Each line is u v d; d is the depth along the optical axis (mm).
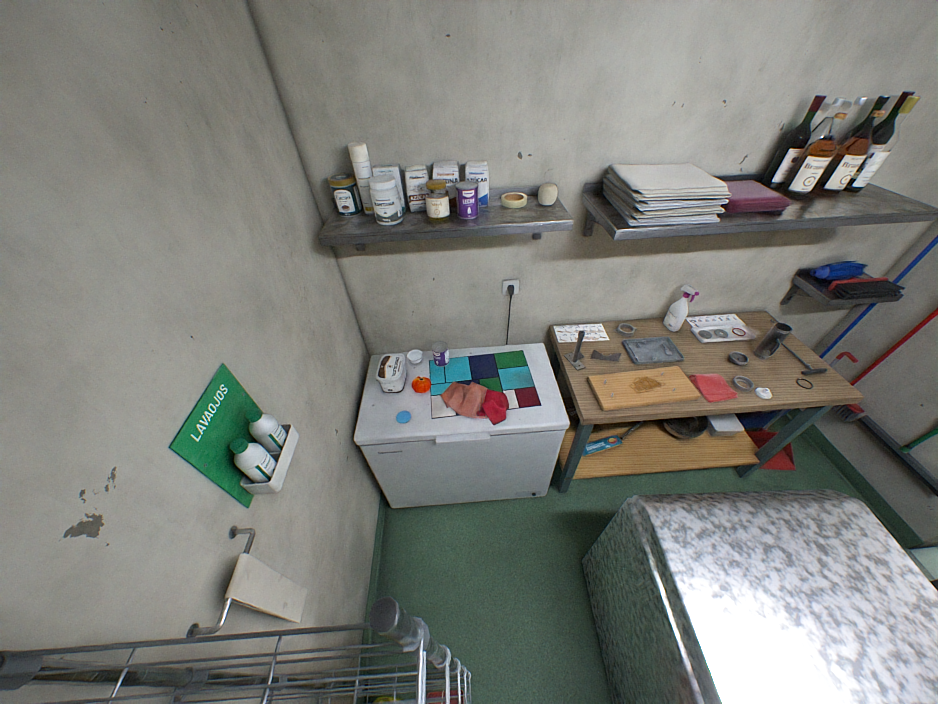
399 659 1578
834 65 1179
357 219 1299
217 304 777
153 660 564
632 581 1200
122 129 576
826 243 1685
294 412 1092
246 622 796
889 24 1110
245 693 775
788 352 1718
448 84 1148
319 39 1049
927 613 888
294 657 988
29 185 443
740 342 1783
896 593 921
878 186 1362
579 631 1628
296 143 1239
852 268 1697
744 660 837
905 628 868
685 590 945
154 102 644
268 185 1031
